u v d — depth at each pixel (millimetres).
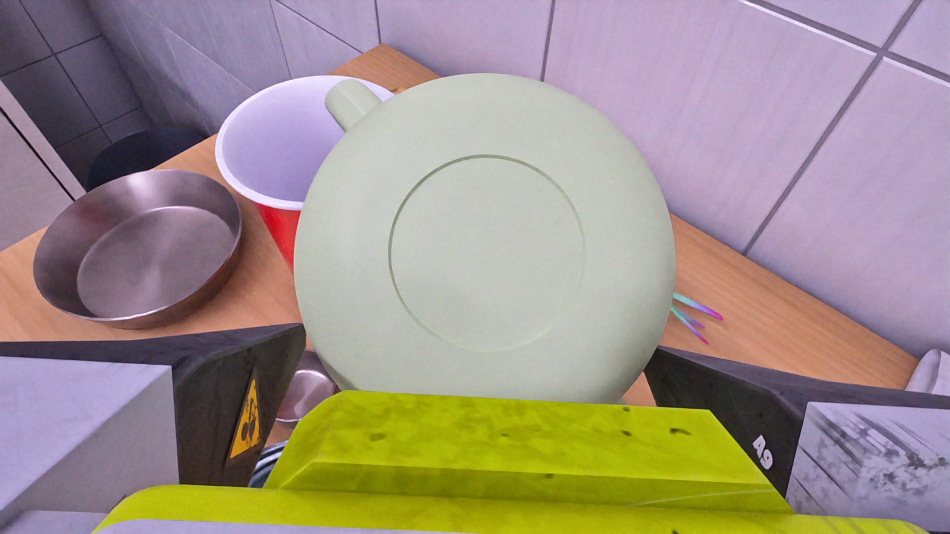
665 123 397
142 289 370
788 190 366
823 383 91
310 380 338
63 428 55
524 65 456
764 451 82
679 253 408
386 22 545
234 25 781
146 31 1058
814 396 81
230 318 363
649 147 420
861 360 361
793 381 91
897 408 73
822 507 69
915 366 360
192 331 357
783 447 78
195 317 363
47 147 788
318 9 612
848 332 373
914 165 305
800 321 377
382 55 539
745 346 364
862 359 362
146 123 1485
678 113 385
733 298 386
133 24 1086
